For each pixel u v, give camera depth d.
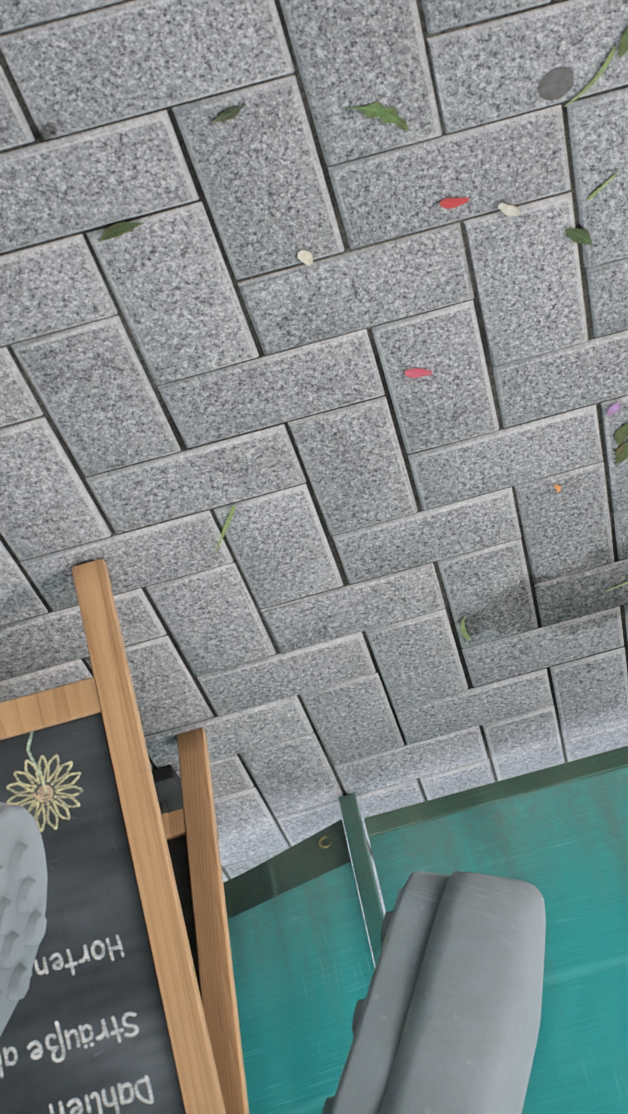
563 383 1.851
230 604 2.052
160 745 2.287
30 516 1.827
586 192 1.621
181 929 1.783
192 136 1.458
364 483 1.914
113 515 1.860
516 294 1.716
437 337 1.742
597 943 2.374
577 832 2.461
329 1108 0.116
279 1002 2.410
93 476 1.804
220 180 1.505
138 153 1.460
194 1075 1.739
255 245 1.580
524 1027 0.125
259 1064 2.376
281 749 2.374
